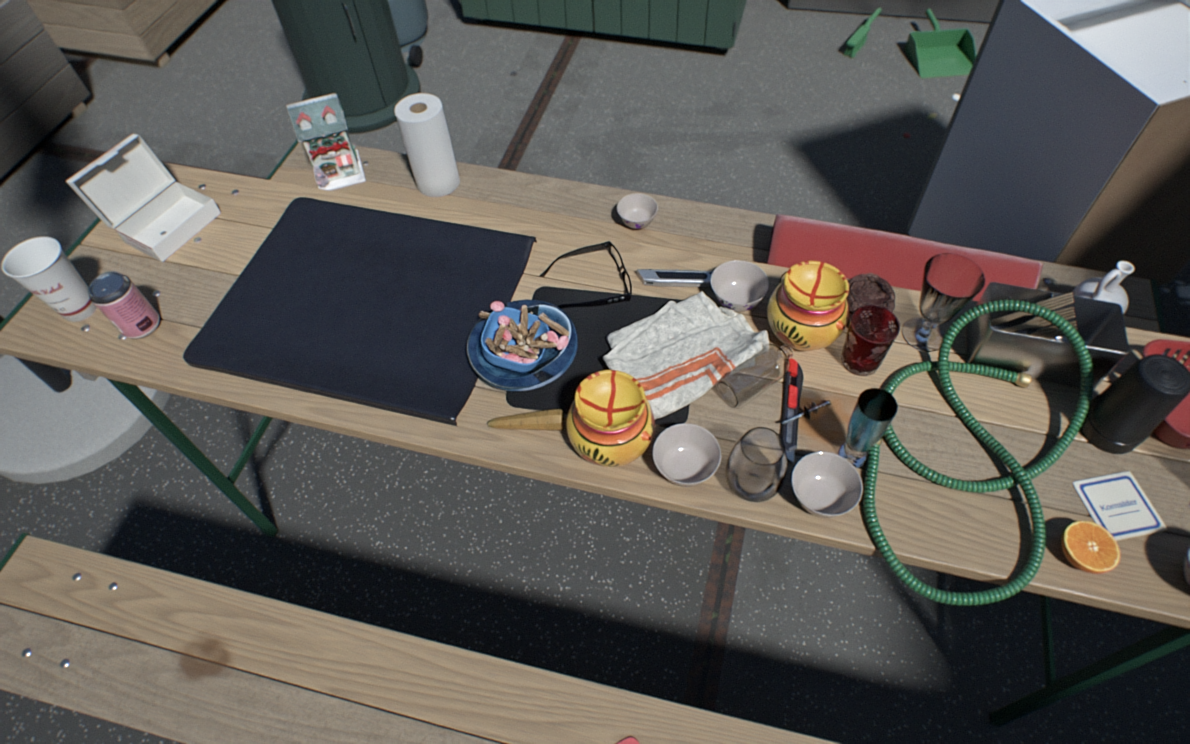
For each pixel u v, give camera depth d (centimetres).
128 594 133.7
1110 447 110.2
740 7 294.3
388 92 279.1
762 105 284.9
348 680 124.3
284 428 207.9
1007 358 117.1
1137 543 103.3
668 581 180.3
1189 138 156.7
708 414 117.3
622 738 118.2
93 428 200.8
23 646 128.9
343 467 200.4
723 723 119.0
